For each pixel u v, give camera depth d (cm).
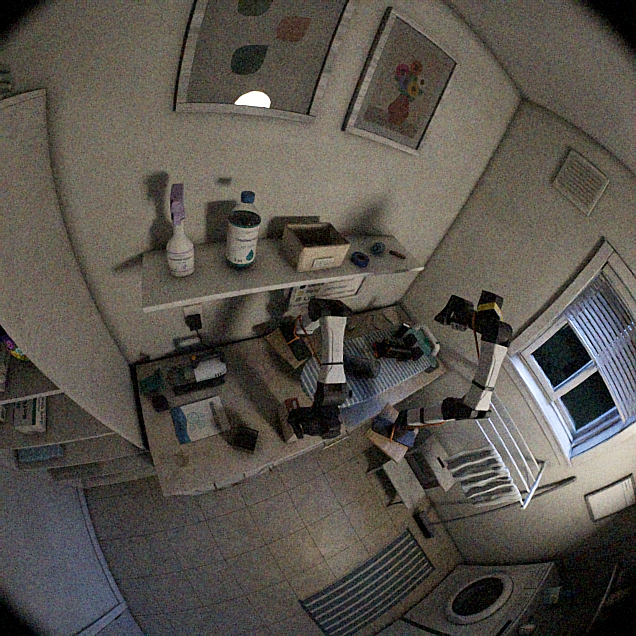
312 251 67.1
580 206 57.4
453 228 121.1
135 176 43.5
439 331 144.0
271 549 118.9
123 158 38.5
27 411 40.1
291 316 122.0
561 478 71.6
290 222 77.8
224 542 114.1
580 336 70.3
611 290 57.5
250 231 55.9
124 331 77.0
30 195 22.0
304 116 49.2
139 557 85.7
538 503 81.1
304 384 98.5
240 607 83.1
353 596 101.5
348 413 107.0
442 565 122.0
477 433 125.2
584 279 63.8
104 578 57.9
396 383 110.9
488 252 106.4
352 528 139.8
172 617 61.6
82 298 50.5
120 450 75.0
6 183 14.0
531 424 93.3
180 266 55.2
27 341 22.8
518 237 90.0
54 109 19.3
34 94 11.4
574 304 72.5
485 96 57.5
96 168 36.1
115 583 62.6
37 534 34.5
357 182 75.6
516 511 93.7
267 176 61.3
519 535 86.6
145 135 37.5
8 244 17.7
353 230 93.8
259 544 119.4
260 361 112.2
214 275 61.5
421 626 68.7
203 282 58.9
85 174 35.3
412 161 76.3
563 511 64.0
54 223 33.6
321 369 68.2
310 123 51.4
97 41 13.8
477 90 54.8
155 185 48.1
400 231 107.1
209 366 92.8
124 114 31.0
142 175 44.3
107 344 67.0
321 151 61.4
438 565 122.1
